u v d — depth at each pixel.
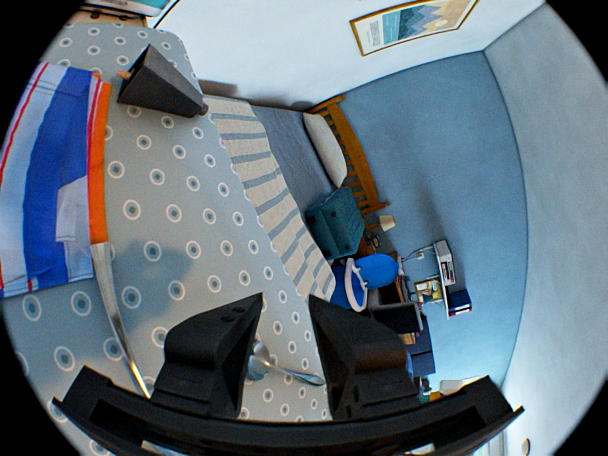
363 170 2.257
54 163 0.072
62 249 0.081
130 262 0.136
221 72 0.756
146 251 0.152
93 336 0.089
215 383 0.055
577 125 0.608
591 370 0.466
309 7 0.523
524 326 2.187
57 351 0.057
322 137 1.818
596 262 0.670
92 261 0.105
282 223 0.980
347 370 0.094
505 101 1.472
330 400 0.086
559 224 1.193
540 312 1.685
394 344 0.068
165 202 0.180
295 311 0.315
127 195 0.144
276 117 1.446
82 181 0.100
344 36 0.832
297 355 0.285
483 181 1.932
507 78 1.217
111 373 0.089
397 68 1.650
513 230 1.990
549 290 1.474
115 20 0.114
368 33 0.838
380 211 2.438
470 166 1.924
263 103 1.426
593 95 0.327
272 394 0.219
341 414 0.071
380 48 1.080
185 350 0.057
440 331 2.868
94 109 0.104
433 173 2.091
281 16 0.533
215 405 0.051
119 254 0.129
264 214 0.882
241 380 0.086
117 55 0.123
